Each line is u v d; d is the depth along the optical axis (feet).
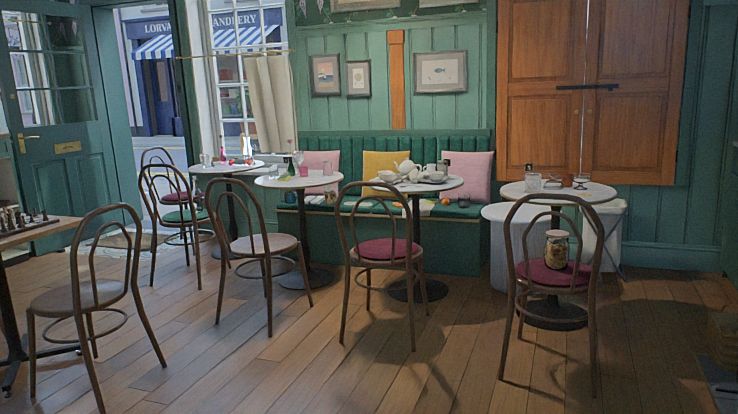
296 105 14.431
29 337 7.864
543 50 11.891
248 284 12.260
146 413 7.556
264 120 14.615
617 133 11.746
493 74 12.388
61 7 15.294
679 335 9.071
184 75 15.550
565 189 9.459
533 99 12.231
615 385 7.720
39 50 14.782
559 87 11.892
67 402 7.911
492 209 11.330
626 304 10.343
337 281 12.195
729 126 11.074
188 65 15.370
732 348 7.836
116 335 10.008
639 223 12.101
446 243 12.110
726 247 10.937
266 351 9.153
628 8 11.127
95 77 16.445
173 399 7.866
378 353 8.920
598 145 11.943
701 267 11.800
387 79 13.420
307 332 9.778
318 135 14.226
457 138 12.829
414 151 13.256
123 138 17.785
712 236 11.640
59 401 7.946
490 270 11.590
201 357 9.049
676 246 11.915
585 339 9.074
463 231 11.901
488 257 13.239
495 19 12.097
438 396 7.649
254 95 14.415
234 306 11.072
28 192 14.663
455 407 7.378
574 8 11.508
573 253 12.715
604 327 9.464
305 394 7.844
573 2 11.488
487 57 12.348
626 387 7.660
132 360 9.052
